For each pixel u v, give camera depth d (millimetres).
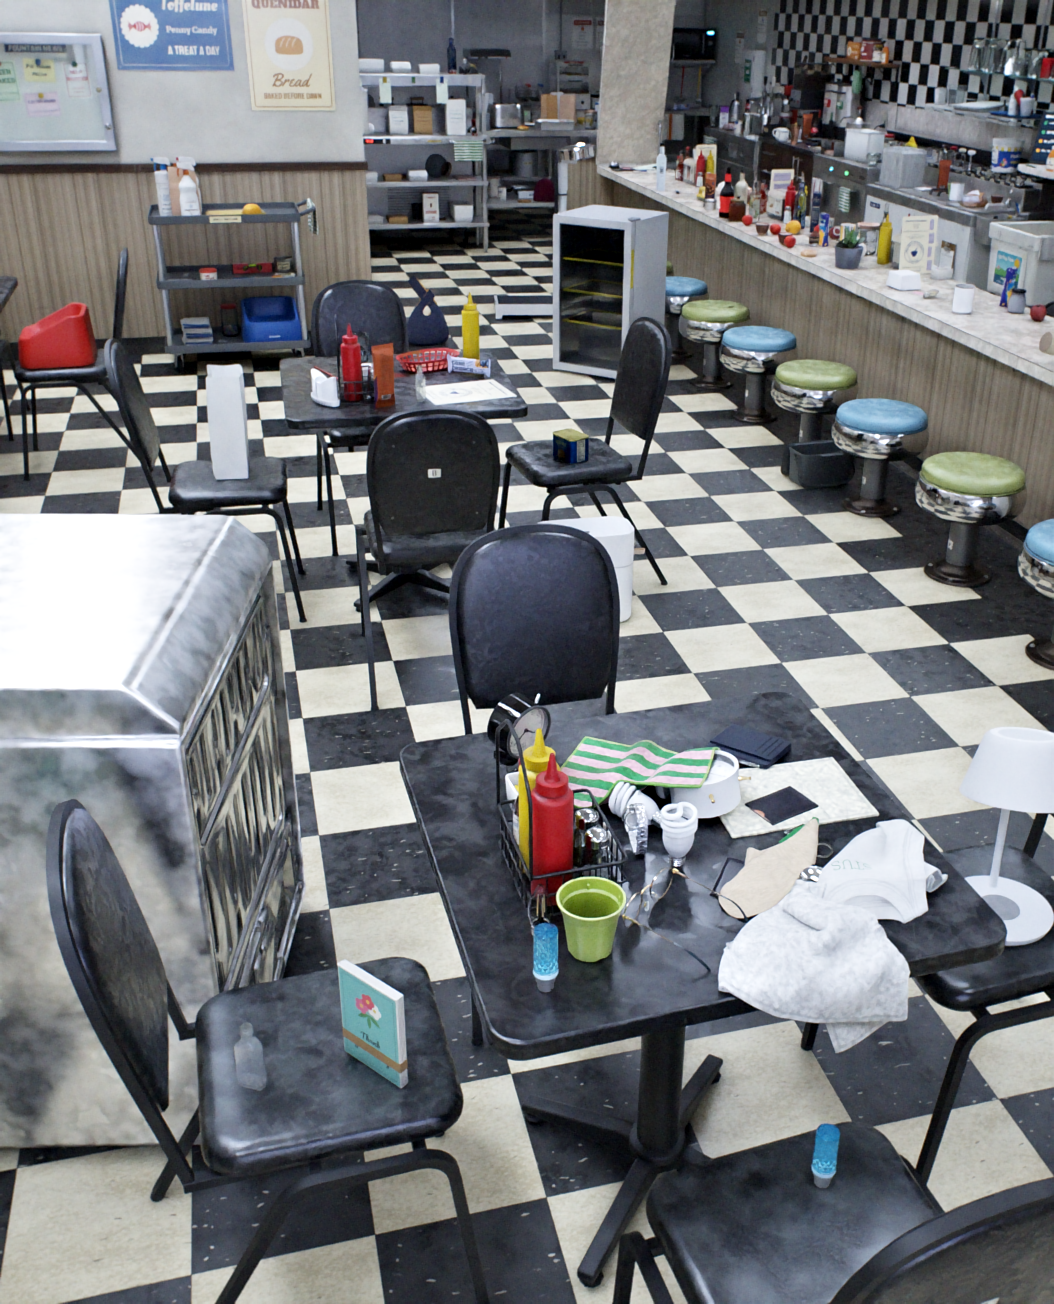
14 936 2119
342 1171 1835
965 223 7749
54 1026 2207
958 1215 1200
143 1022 1751
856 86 9863
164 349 7505
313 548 4948
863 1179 1781
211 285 6923
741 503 5491
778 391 5822
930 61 9196
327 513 5282
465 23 12657
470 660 2745
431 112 10265
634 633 4347
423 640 4266
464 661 2748
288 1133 1831
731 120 11875
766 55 11891
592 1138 2385
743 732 2276
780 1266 1657
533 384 7098
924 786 3536
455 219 10519
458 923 1815
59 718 1958
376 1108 1874
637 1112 2480
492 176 11229
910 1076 2579
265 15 6907
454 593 2716
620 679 4052
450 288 9354
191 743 2063
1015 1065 2612
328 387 4021
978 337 5021
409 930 2947
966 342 5101
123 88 6877
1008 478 4556
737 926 1822
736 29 12500
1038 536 4065
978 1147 2422
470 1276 2156
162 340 7481
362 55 12532
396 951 2881
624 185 9647
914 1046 2653
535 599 2741
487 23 12710
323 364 4507
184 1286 2128
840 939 1749
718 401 6876
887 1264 1194
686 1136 2431
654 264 7126
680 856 1918
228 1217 2249
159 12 6768
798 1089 2541
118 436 6124
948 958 1785
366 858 3188
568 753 2228
